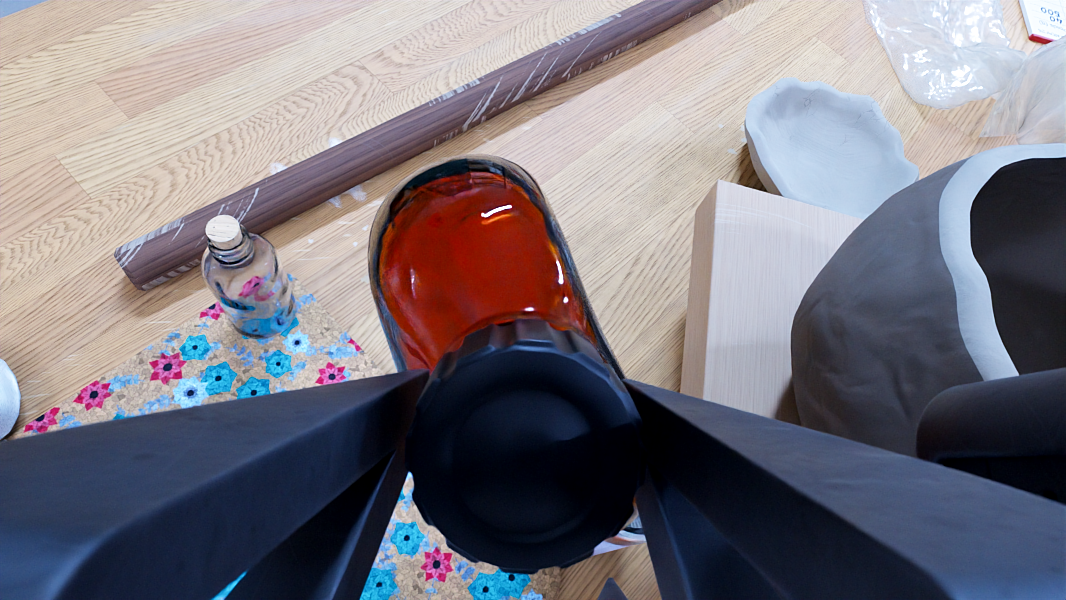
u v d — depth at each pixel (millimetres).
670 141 524
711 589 75
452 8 546
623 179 497
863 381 232
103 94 447
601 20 532
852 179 526
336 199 443
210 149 443
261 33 497
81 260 392
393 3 537
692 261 396
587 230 469
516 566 82
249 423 61
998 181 285
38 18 465
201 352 376
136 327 380
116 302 384
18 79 440
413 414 100
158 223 412
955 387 87
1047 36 681
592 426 80
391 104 489
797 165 522
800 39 613
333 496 69
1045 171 272
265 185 404
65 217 402
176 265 381
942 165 570
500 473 78
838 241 383
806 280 365
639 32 540
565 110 518
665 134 526
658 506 86
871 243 248
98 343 372
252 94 470
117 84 452
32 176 410
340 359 389
